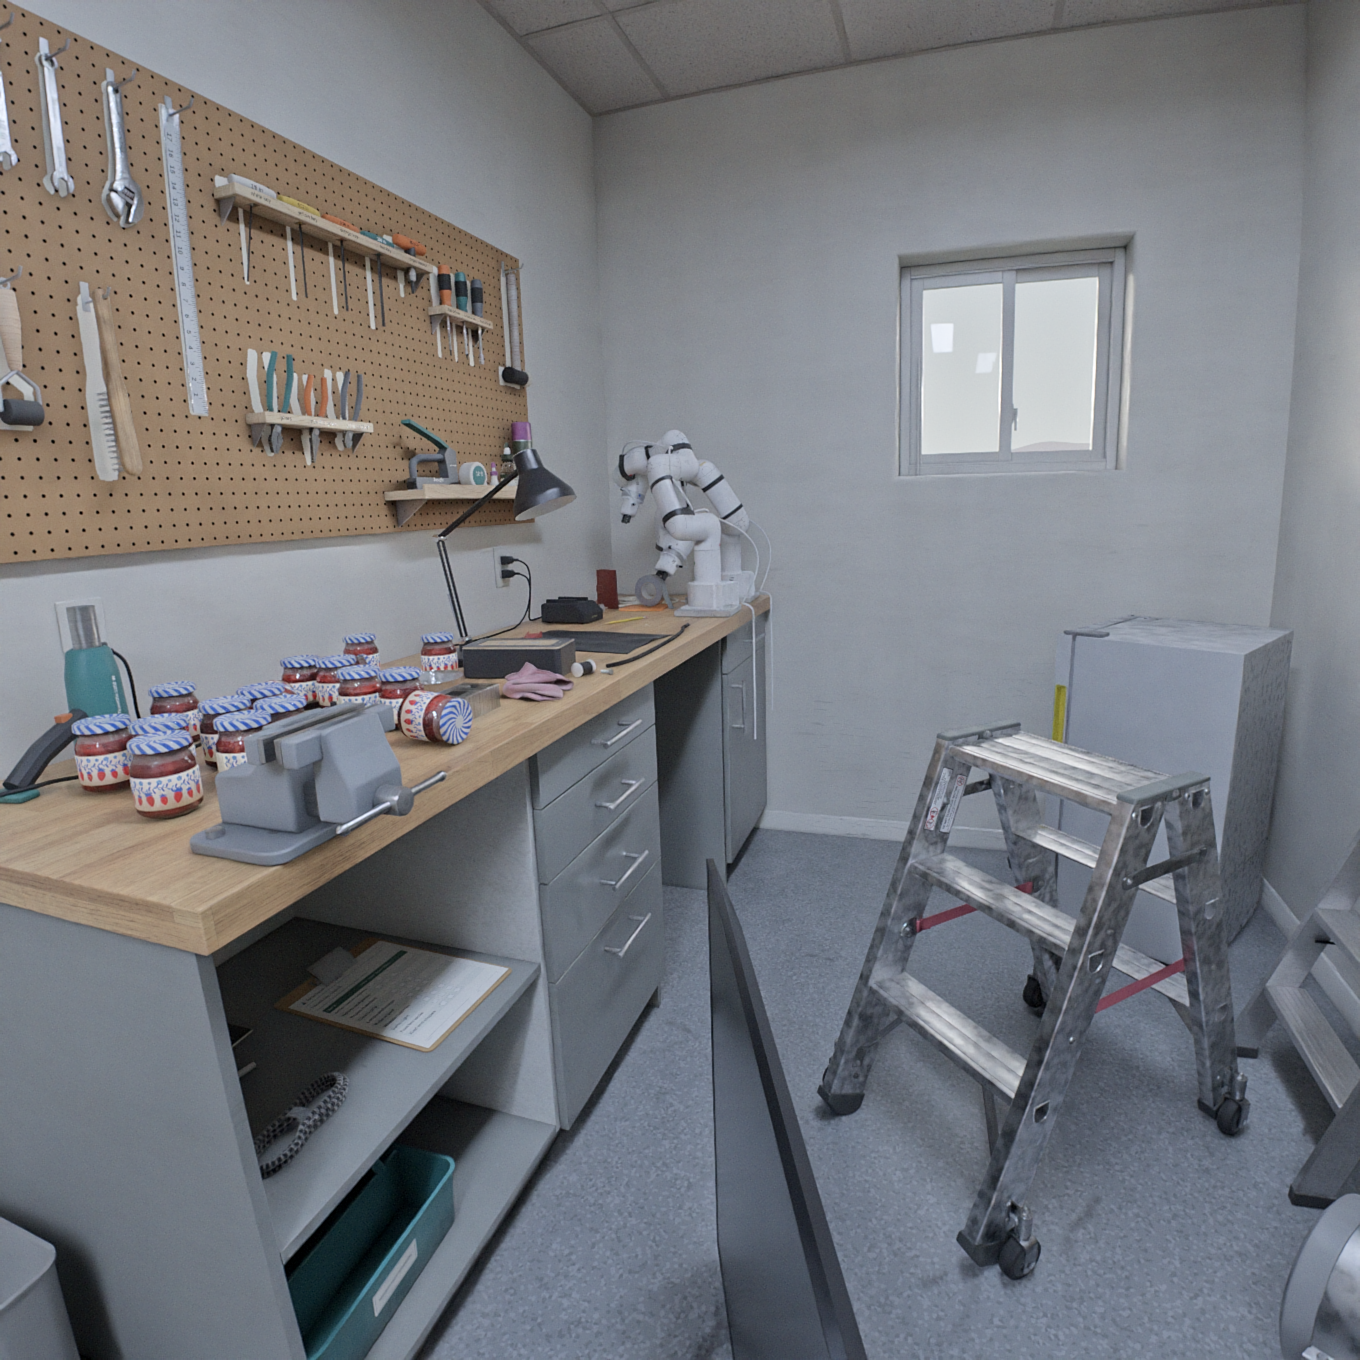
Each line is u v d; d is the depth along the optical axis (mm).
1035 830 1629
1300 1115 1465
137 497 1181
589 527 2788
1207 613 2381
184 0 1205
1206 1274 1162
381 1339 1015
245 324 1355
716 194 2593
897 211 2430
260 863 735
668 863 2552
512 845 1307
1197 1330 1076
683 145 2593
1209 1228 1243
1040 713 2605
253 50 1345
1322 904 1511
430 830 1358
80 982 772
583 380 2698
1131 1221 1271
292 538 1485
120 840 803
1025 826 1644
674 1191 1392
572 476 2648
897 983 1522
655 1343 1116
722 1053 1014
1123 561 2430
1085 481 2419
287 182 1420
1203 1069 1435
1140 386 2315
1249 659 1780
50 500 1055
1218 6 2023
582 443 2710
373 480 1694
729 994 898
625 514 2543
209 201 1266
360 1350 976
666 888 2552
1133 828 1162
